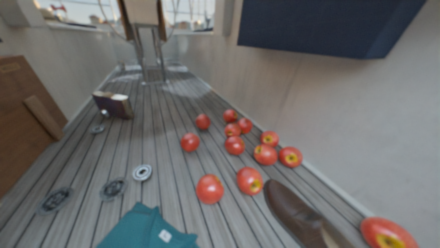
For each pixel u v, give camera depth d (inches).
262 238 11.66
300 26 13.24
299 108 19.12
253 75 26.61
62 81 27.47
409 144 11.02
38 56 22.74
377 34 9.20
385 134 12.12
